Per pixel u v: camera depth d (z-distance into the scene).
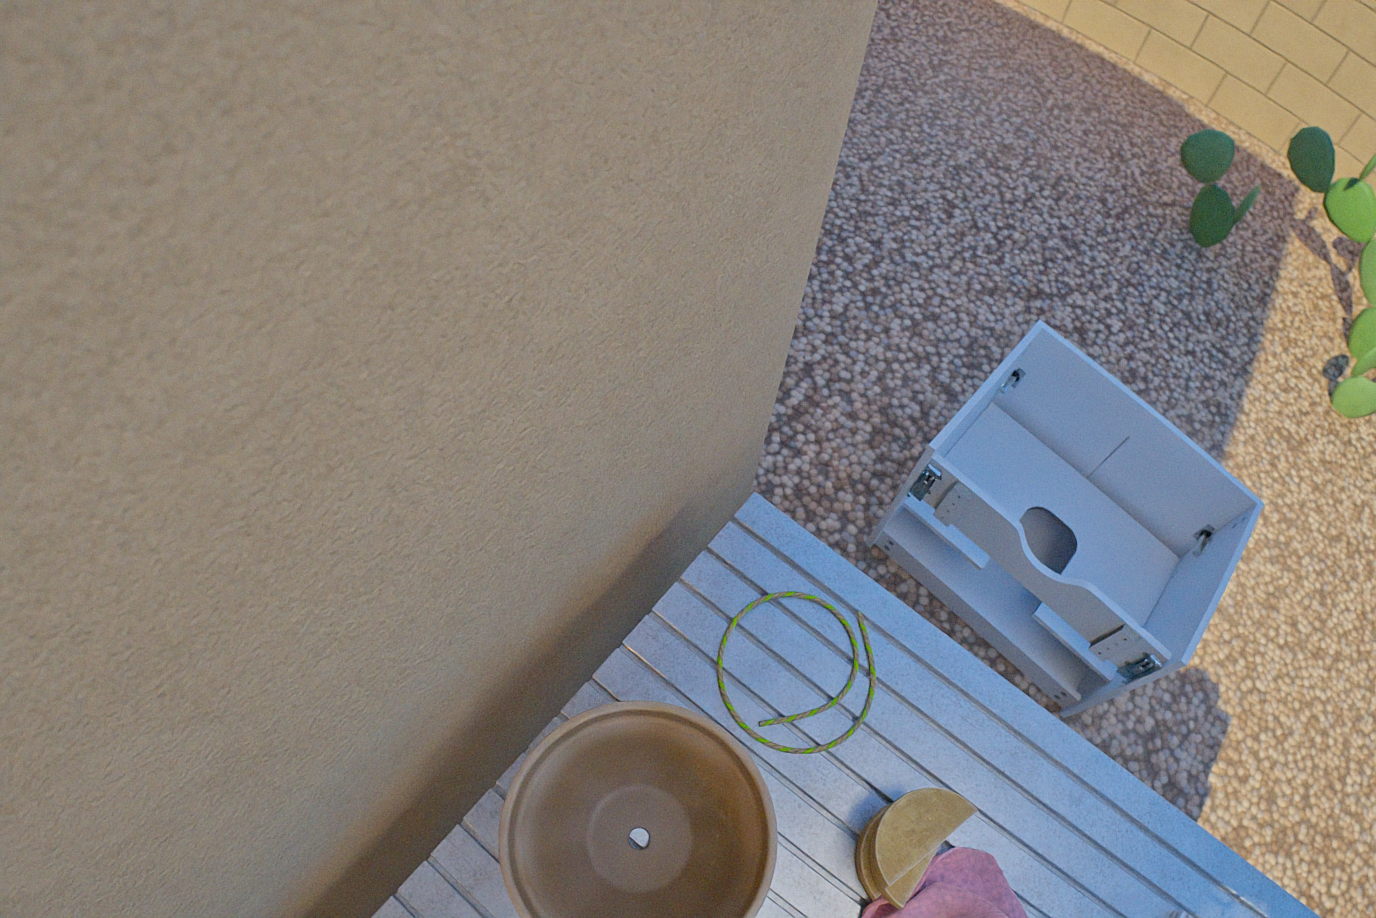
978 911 0.732
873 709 0.912
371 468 0.491
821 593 0.983
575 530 0.890
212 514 0.385
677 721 0.794
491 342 0.523
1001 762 0.885
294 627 0.516
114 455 0.306
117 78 0.215
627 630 1.457
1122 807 0.859
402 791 0.924
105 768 0.405
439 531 0.620
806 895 0.801
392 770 0.850
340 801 0.770
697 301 0.782
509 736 1.205
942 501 1.480
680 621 0.954
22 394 0.248
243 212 0.298
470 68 0.355
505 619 0.872
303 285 0.352
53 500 0.287
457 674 0.846
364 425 0.459
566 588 0.992
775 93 0.638
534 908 0.692
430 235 0.409
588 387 0.694
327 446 0.440
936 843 0.758
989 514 1.419
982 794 0.865
